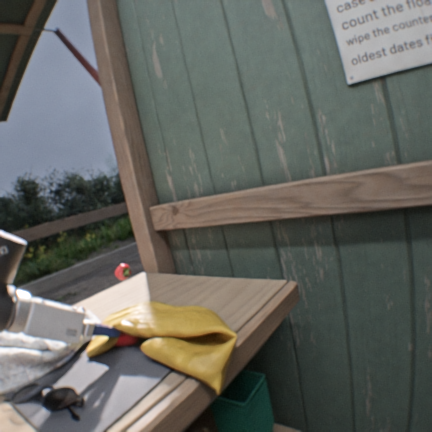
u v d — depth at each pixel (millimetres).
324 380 671
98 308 647
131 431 266
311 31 502
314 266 622
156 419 282
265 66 577
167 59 725
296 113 565
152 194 851
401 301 523
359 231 546
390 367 561
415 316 510
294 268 653
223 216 680
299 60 536
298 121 567
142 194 823
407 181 435
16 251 301
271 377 774
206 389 343
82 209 9570
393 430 580
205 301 571
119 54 788
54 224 1956
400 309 527
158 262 845
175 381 340
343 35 466
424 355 510
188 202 736
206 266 819
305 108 552
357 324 589
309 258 625
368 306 566
